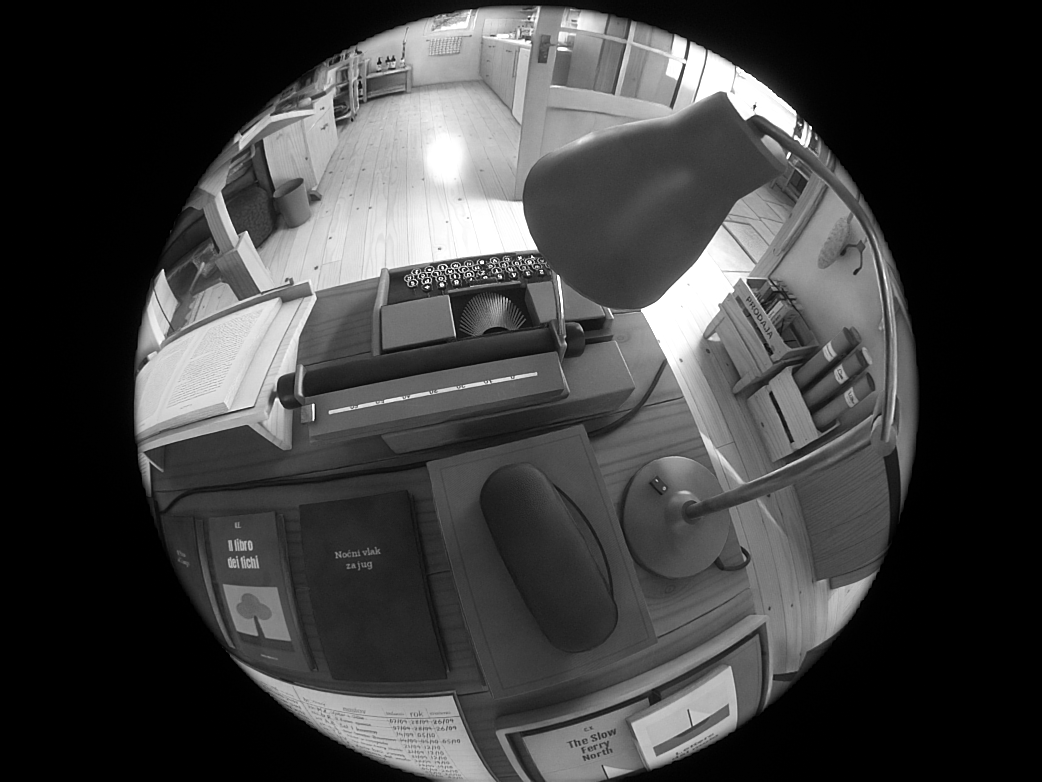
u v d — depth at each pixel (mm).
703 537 350
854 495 881
